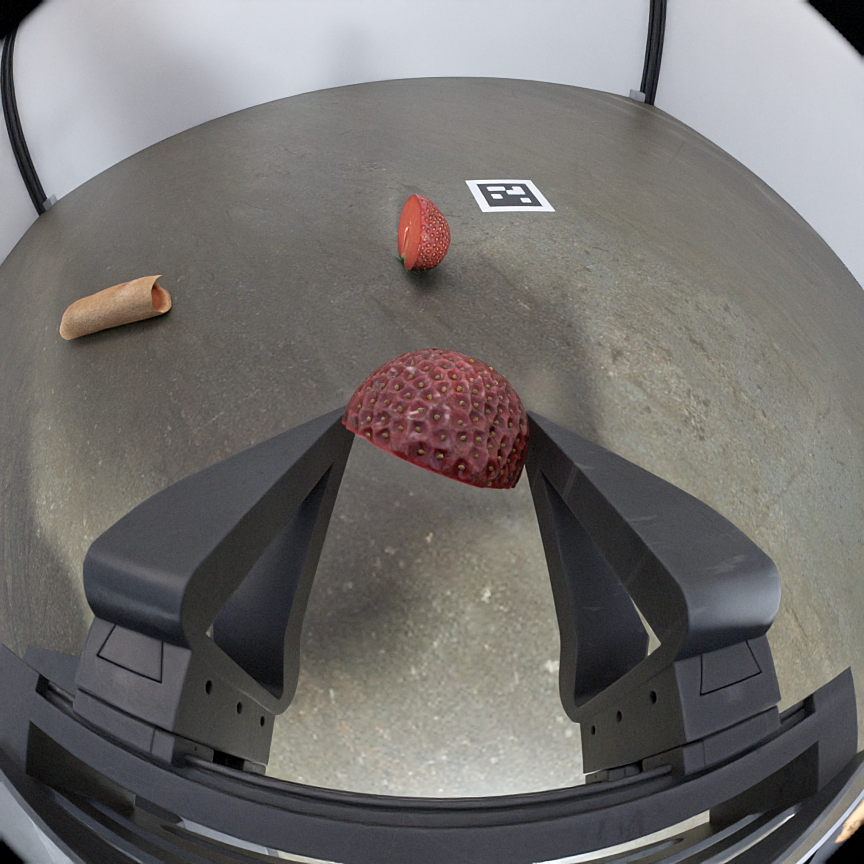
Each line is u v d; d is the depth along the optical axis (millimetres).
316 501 92
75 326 222
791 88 208
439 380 83
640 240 265
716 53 319
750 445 176
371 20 452
